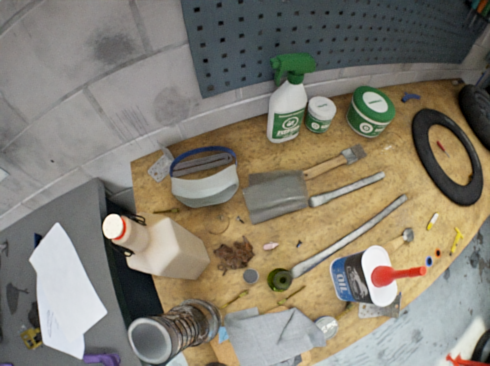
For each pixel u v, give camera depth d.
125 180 0.629
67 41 0.214
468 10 0.351
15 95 0.211
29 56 0.181
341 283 0.399
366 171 0.557
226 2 0.282
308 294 0.432
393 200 0.522
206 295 0.429
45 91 0.257
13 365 0.212
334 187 0.536
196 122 0.557
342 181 0.543
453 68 0.745
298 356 0.368
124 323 0.384
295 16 0.349
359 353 1.017
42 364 0.266
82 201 0.508
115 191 0.651
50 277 0.402
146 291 0.634
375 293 0.284
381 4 0.347
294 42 0.412
